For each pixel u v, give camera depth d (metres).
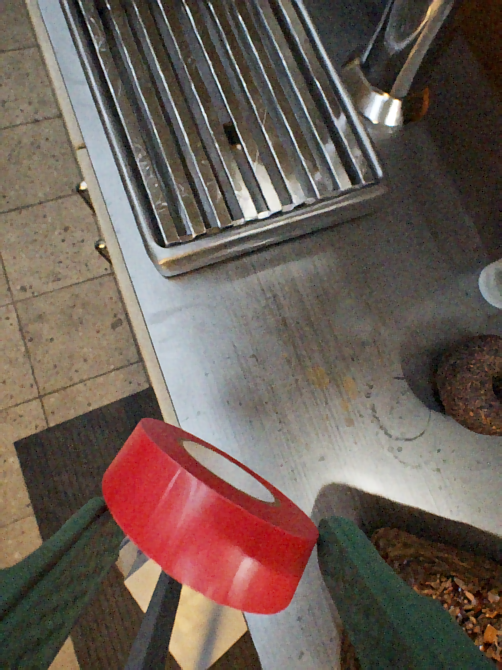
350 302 0.247
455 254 0.265
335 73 0.243
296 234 0.240
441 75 0.299
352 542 0.075
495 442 0.239
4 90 1.215
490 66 0.308
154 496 0.066
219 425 0.219
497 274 0.266
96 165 0.244
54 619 0.050
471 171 0.283
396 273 0.256
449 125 0.289
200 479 0.067
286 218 0.215
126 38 0.228
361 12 0.302
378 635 0.054
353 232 0.258
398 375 0.240
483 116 0.296
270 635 0.199
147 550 0.061
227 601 0.061
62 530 0.066
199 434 0.216
